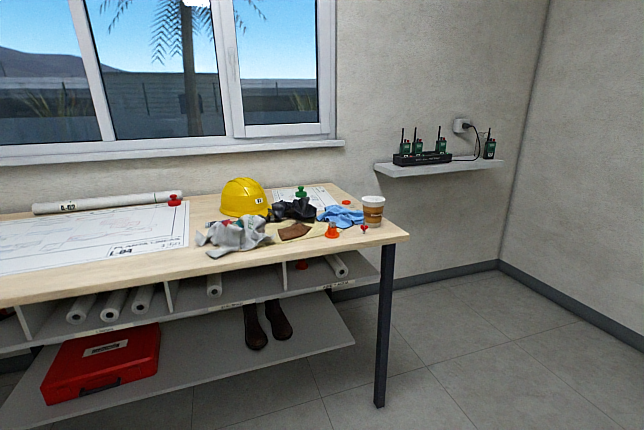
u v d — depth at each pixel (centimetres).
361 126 190.2
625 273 181.2
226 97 164.8
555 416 143.7
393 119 195.2
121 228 126.6
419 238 231.7
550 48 205.3
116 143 156.3
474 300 226.7
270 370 170.8
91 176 155.4
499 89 212.0
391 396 154.6
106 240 115.7
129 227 127.5
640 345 178.6
